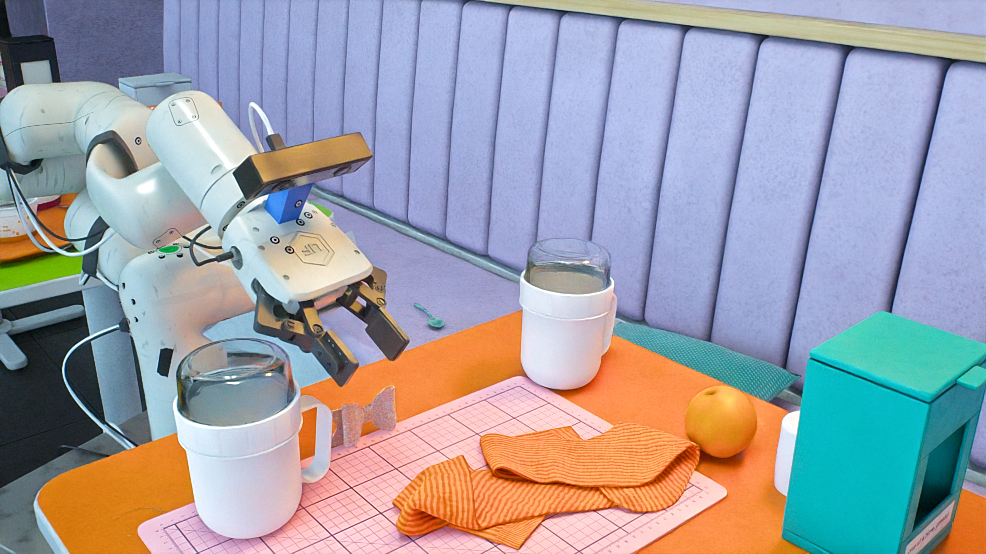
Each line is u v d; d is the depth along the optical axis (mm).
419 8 2283
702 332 1750
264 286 759
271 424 731
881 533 711
